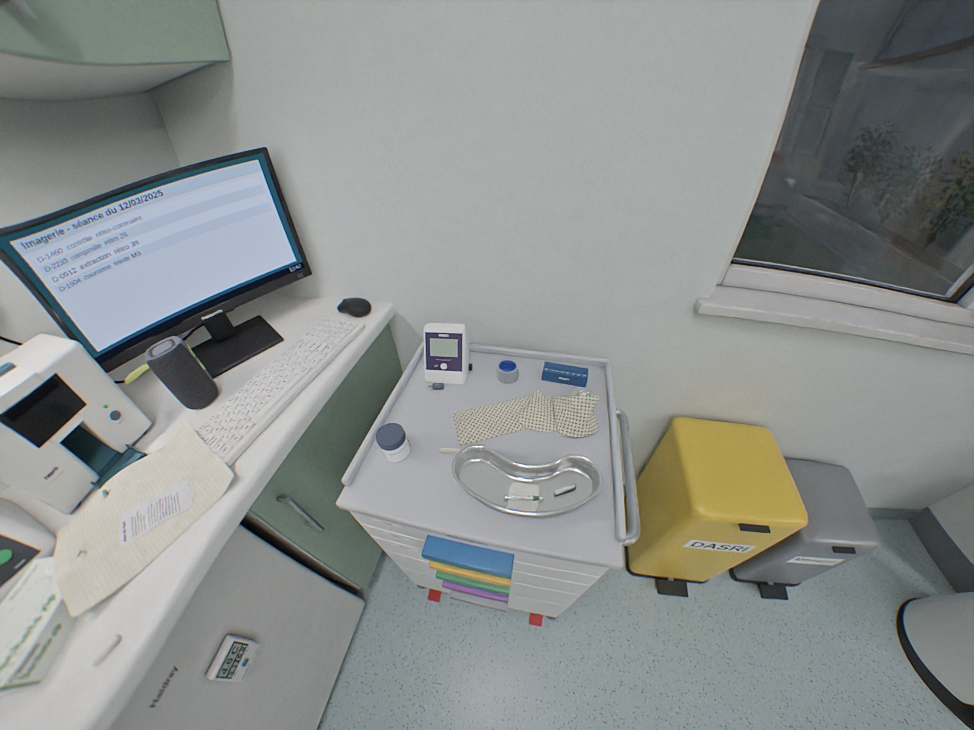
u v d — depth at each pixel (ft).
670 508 2.715
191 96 1.937
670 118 1.581
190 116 2.048
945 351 1.891
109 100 1.653
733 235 1.902
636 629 3.066
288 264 2.534
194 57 1.463
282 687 1.926
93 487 1.466
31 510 1.307
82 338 1.592
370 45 1.618
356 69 1.720
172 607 1.095
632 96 1.557
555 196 2.020
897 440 2.609
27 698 0.777
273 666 1.856
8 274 1.349
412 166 2.077
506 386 2.318
